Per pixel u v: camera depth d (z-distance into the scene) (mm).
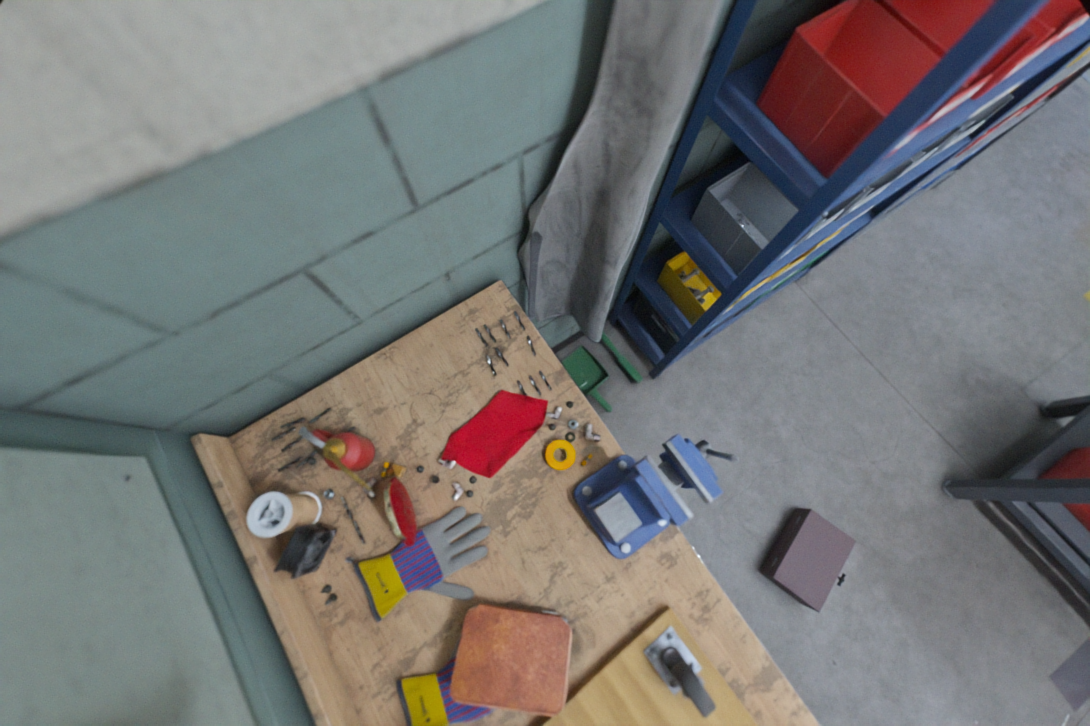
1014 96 1112
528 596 765
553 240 964
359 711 713
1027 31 672
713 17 499
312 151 475
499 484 820
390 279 747
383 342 916
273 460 825
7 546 426
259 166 457
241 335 650
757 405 1799
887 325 1914
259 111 415
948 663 1544
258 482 813
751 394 1813
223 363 680
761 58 818
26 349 488
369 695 719
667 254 1473
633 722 694
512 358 893
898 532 1664
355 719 701
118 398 621
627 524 720
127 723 427
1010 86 803
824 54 774
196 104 385
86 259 442
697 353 1861
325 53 407
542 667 692
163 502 609
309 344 768
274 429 842
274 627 701
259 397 817
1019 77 809
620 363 1784
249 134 427
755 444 1752
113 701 428
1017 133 2221
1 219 380
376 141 509
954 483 1682
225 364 685
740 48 786
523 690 675
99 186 397
